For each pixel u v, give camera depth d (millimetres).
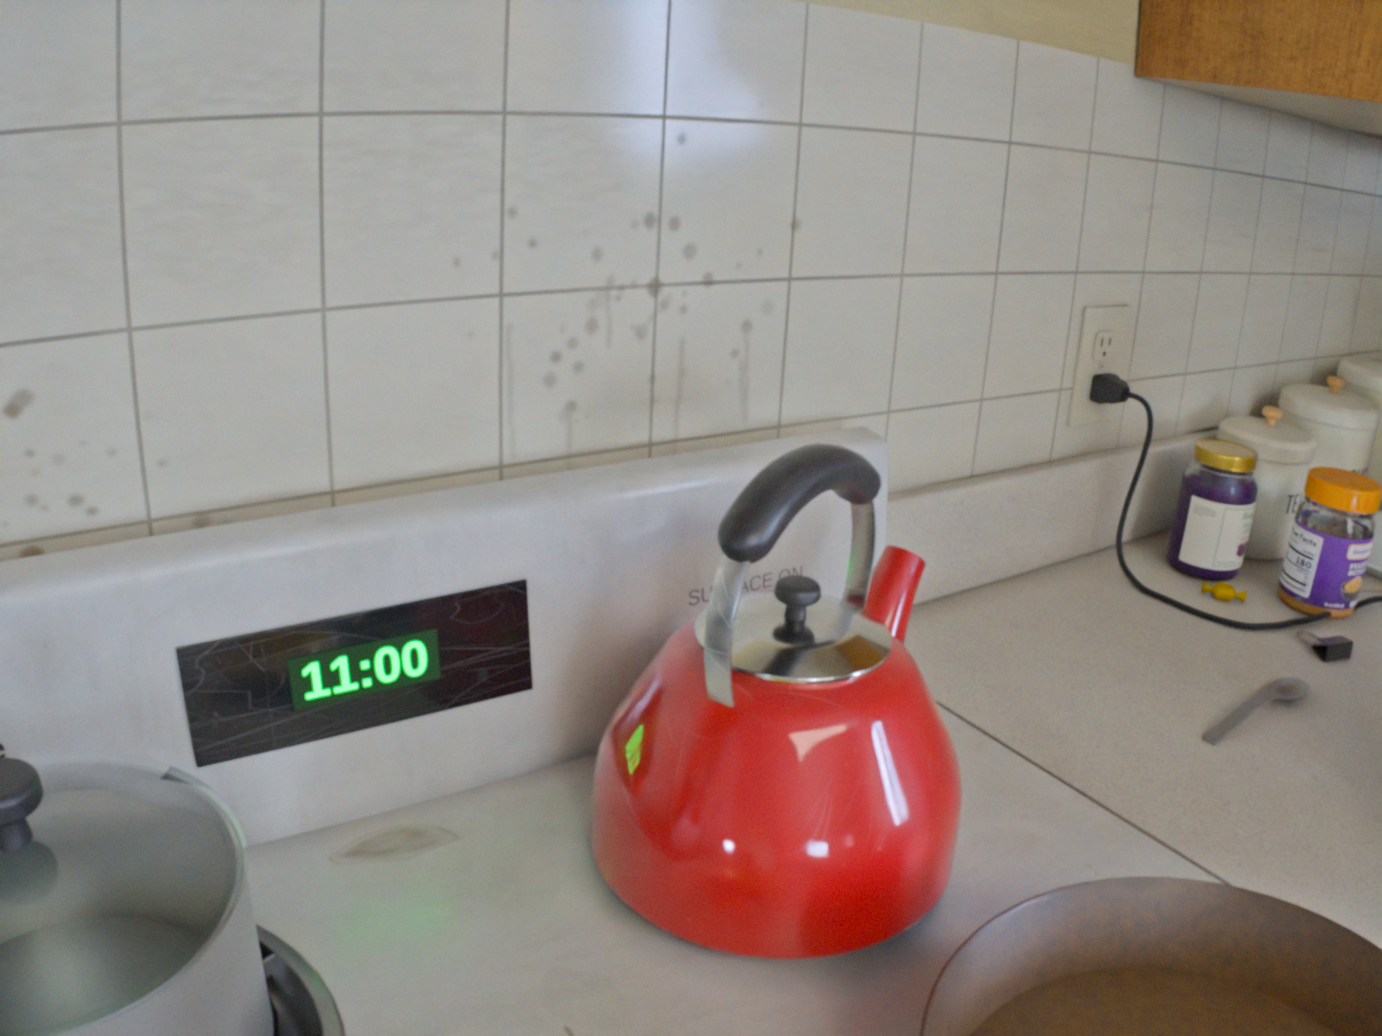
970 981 443
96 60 472
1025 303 900
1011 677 797
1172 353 1051
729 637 480
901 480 882
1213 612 918
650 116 655
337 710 576
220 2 496
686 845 492
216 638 532
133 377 536
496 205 620
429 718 611
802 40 695
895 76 747
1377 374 1135
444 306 624
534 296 653
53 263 494
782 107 705
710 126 680
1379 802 637
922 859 505
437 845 583
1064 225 897
